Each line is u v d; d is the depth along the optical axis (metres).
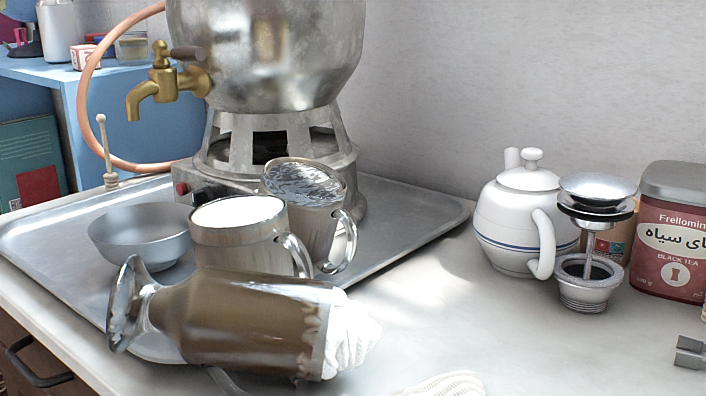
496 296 0.575
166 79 0.605
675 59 0.616
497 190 0.598
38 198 1.559
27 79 1.066
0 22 1.572
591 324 0.527
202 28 0.608
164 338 0.517
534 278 0.606
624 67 0.652
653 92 0.640
